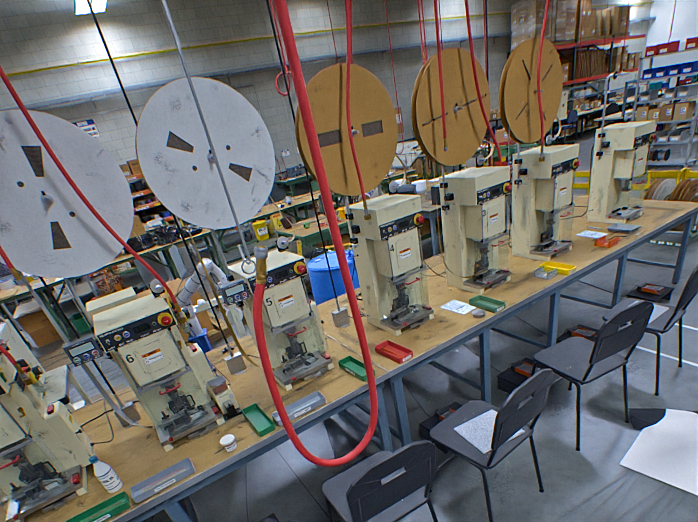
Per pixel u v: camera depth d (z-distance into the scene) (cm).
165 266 704.4
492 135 244.1
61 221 154.9
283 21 58.0
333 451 285.6
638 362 305.4
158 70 908.8
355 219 229.1
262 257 71.5
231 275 205.0
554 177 274.7
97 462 170.2
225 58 970.4
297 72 61.7
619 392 281.9
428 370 349.3
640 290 371.3
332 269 342.4
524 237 312.2
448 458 238.1
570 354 249.8
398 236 223.7
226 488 275.2
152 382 194.7
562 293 383.8
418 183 552.7
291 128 1118.6
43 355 564.5
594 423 262.0
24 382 164.1
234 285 184.1
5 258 141.9
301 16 1023.1
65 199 153.0
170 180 170.1
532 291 266.9
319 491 257.6
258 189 191.3
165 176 168.5
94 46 832.5
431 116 226.7
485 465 189.2
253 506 257.3
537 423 271.8
